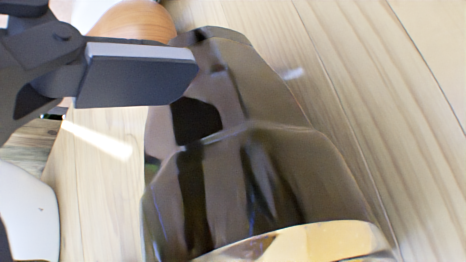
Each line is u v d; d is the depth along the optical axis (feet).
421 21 0.408
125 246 1.076
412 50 0.417
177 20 0.927
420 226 0.389
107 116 1.306
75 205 1.593
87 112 1.539
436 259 0.367
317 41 0.545
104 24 0.774
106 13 0.792
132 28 0.760
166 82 0.388
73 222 1.609
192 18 0.864
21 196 1.672
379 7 0.459
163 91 0.399
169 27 0.811
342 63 0.504
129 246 1.051
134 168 1.060
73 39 0.305
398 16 0.435
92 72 0.322
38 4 0.306
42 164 2.846
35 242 1.656
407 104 0.419
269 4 0.642
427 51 0.401
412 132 0.411
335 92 0.512
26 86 0.326
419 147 0.402
